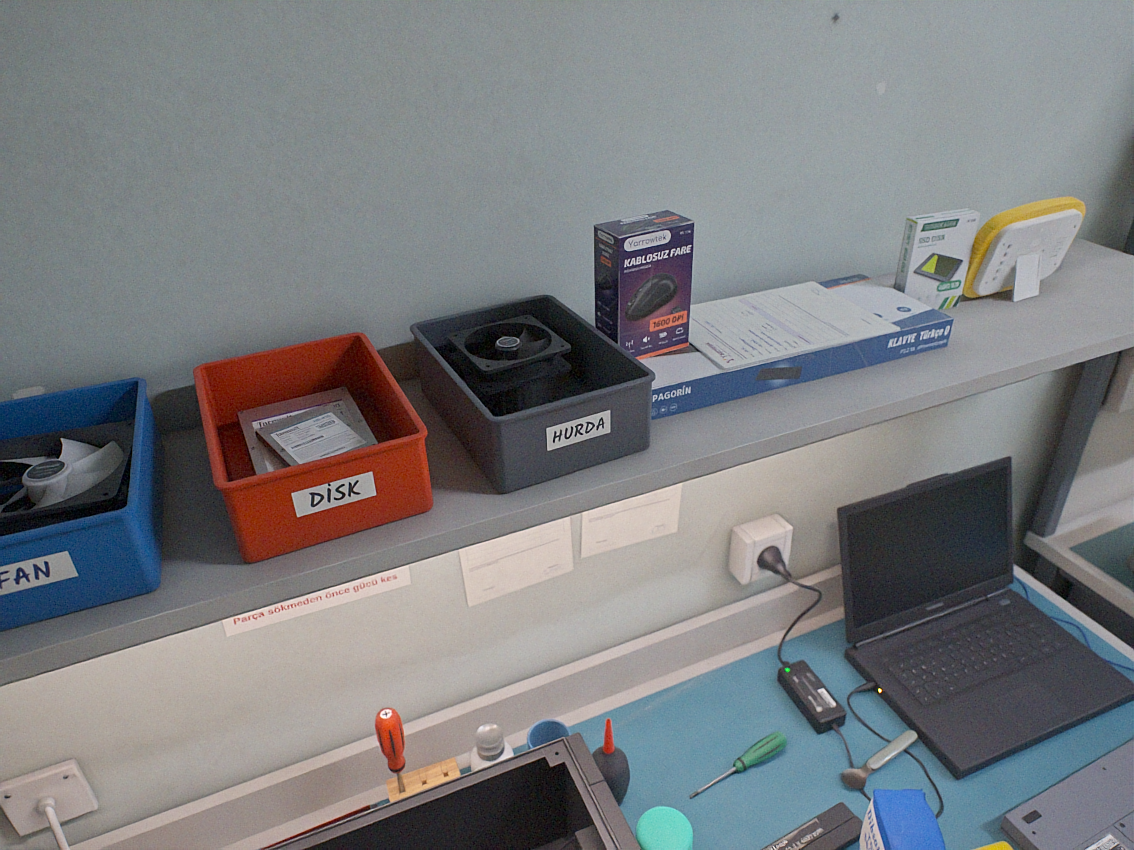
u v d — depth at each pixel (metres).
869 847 0.923
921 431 1.281
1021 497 1.496
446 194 0.794
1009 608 1.326
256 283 0.759
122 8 0.624
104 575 0.573
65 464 0.647
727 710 1.198
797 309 0.908
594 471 0.714
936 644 1.263
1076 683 1.194
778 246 0.994
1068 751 1.125
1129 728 1.154
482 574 1.037
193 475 0.724
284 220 0.743
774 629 1.323
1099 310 0.973
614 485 0.700
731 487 1.158
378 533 0.648
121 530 0.562
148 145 0.672
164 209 0.699
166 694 0.926
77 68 0.629
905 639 1.275
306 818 1.071
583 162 0.838
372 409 0.809
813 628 1.335
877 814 0.912
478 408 0.664
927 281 0.957
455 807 0.924
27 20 0.604
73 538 0.552
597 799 0.877
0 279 0.673
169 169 0.687
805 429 0.768
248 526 0.602
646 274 0.772
